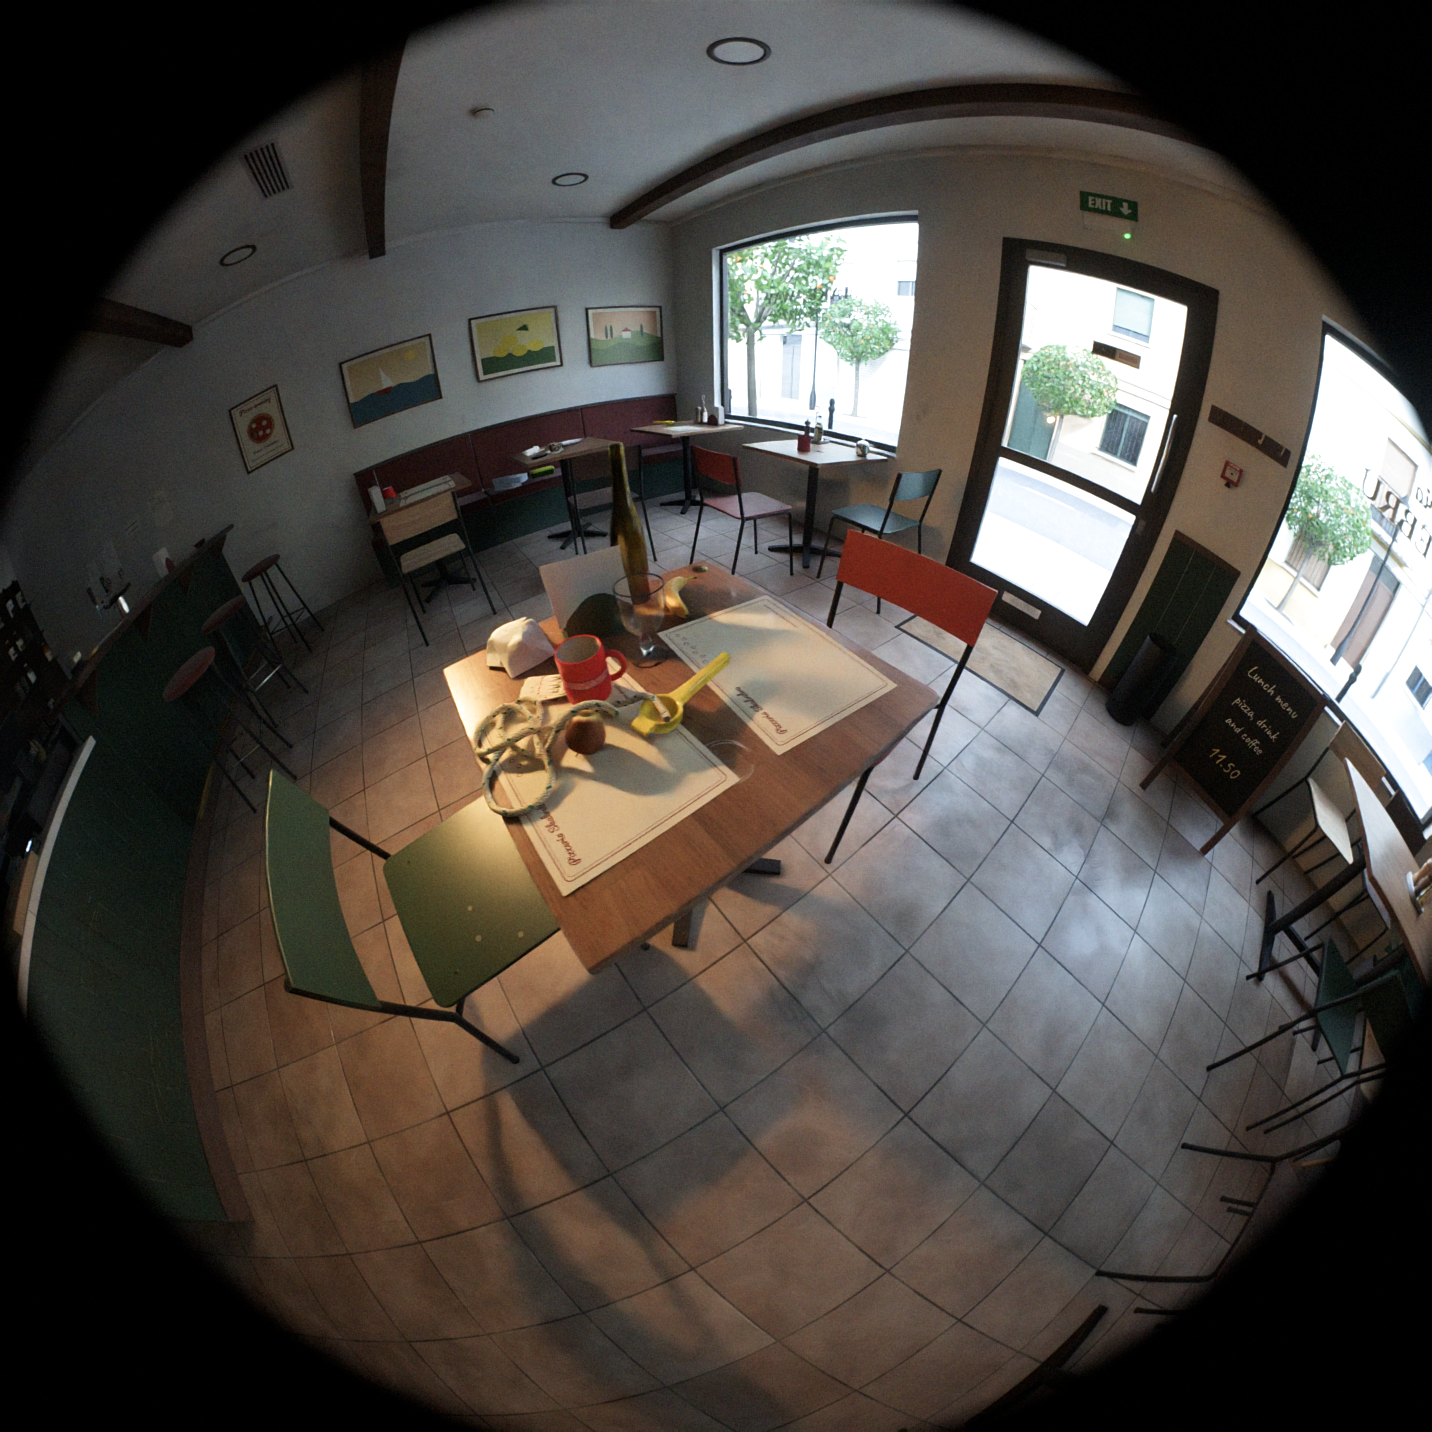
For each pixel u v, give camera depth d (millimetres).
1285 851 945
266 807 463
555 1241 478
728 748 631
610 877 488
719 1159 685
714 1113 774
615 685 733
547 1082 805
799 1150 694
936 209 1061
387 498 2158
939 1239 447
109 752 559
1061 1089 676
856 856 1286
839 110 566
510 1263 398
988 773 1495
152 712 907
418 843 814
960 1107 718
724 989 1011
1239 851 1044
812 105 566
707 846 519
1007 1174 541
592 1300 352
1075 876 1152
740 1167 668
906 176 984
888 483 2498
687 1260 473
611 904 463
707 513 3482
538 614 2339
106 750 541
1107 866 1154
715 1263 468
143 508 1010
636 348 3102
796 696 708
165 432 872
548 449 2691
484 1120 699
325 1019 787
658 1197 605
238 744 1607
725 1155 692
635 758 618
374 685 1935
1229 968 720
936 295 1472
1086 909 1058
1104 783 1419
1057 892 1121
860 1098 780
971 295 1332
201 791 1189
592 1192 600
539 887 475
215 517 1617
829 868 1261
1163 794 1340
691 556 2624
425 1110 680
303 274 958
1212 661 1249
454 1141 636
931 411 1973
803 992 998
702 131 853
